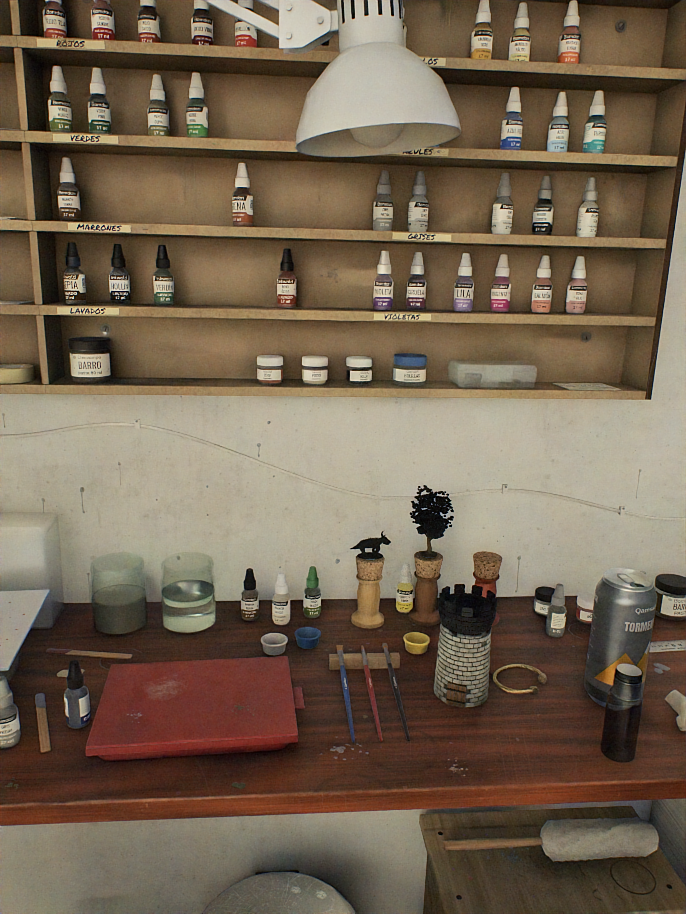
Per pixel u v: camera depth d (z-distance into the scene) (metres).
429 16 0.915
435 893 1.131
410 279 0.962
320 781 0.719
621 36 0.939
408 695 0.868
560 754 0.768
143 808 0.691
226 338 0.999
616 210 0.997
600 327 1.038
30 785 0.704
